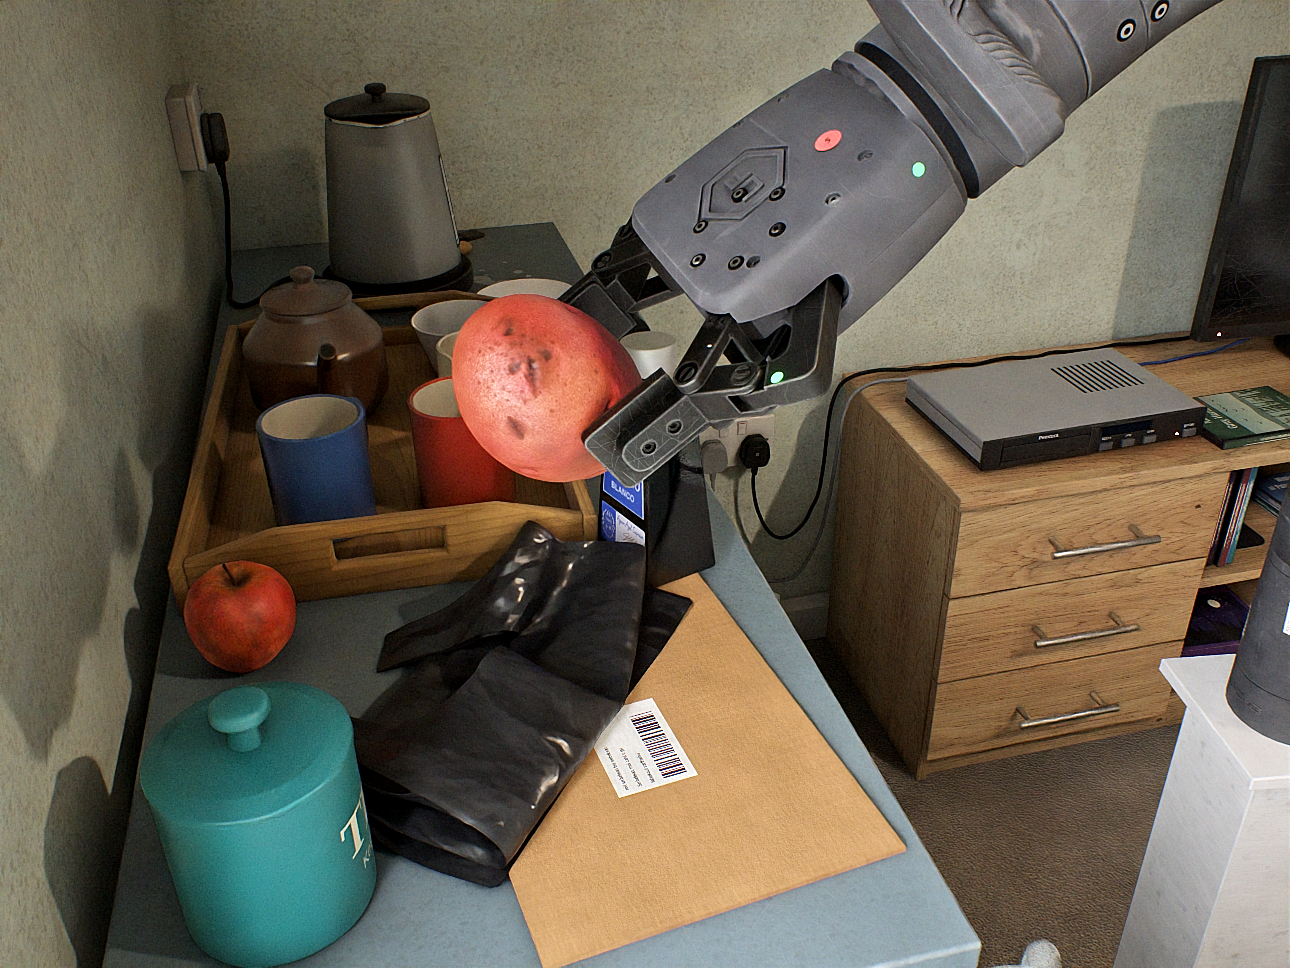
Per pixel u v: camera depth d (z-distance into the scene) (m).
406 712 0.737
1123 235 1.958
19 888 0.550
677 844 0.655
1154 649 1.838
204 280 1.427
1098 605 1.760
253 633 0.762
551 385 0.417
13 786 0.560
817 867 0.639
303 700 0.606
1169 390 1.739
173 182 1.291
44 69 0.801
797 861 0.643
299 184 1.600
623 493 0.862
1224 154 1.929
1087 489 1.627
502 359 0.416
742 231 0.422
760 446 1.924
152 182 1.160
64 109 0.842
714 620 0.834
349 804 0.588
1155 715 1.916
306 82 1.539
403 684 0.764
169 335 1.139
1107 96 1.827
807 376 0.393
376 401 1.093
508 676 0.704
